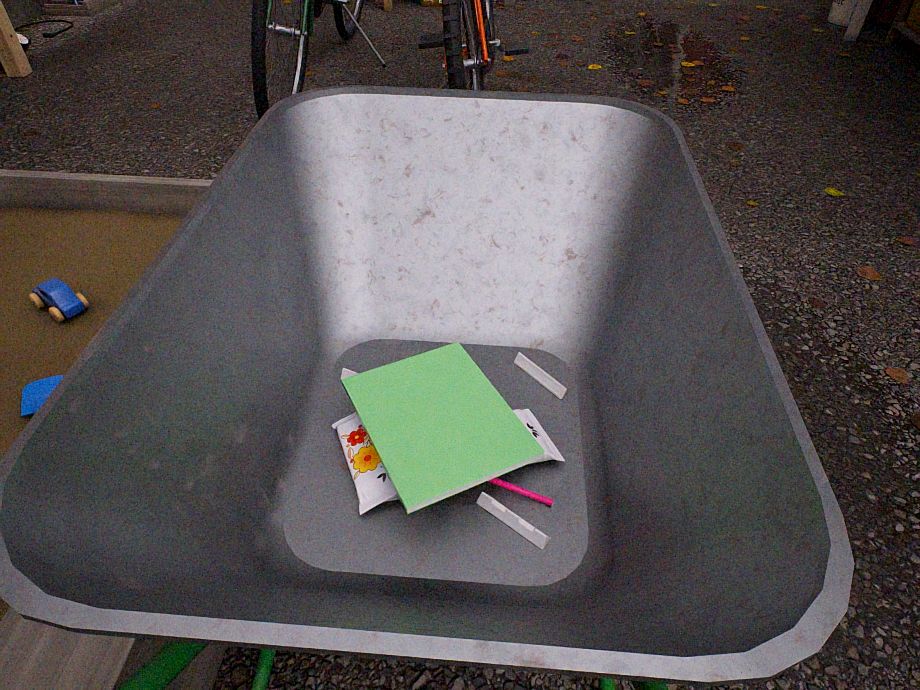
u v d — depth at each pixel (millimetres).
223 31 3084
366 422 746
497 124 1004
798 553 448
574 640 426
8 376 1114
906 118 2418
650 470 673
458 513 731
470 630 436
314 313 927
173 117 2331
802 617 387
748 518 514
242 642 373
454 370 817
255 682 881
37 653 672
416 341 949
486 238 981
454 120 1008
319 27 3152
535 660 367
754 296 1584
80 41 2945
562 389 863
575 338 941
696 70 2774
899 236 1799
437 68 2747
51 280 1217
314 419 832
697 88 2617
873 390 1348
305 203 958
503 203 987
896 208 1915
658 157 924
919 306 1564
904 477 1182
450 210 989
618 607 578
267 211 868
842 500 1143
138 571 502
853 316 1531
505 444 712
